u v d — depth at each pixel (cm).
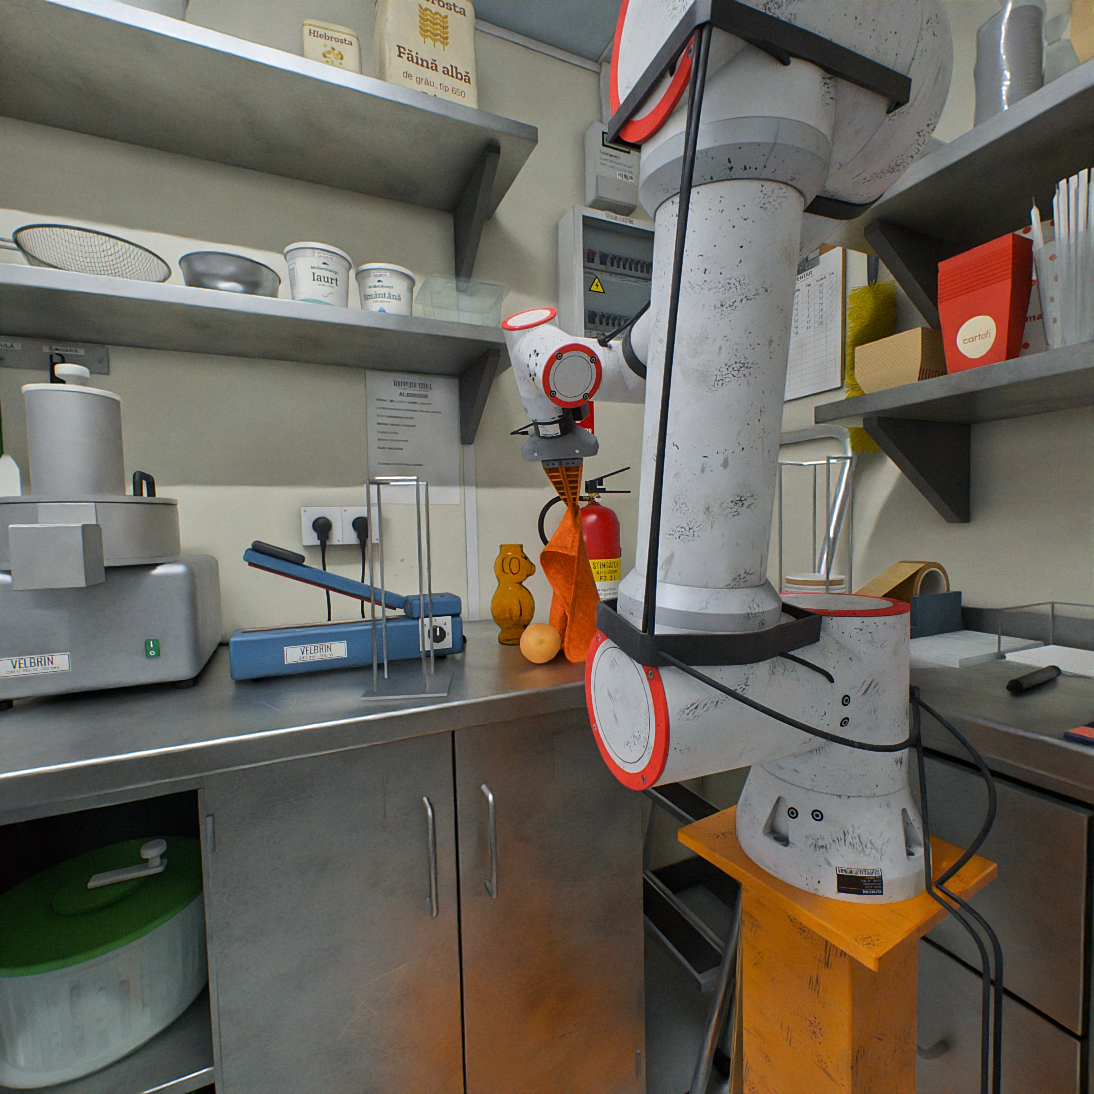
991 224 87.3
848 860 40.7
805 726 32.6
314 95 93.7
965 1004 62.3
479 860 78.0
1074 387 70.0
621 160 142.1
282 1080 68.3
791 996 45.6
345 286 103.0
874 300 106.9
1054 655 77.6
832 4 29.5
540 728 81.1
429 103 97.8
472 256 123.6
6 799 54.5
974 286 74.7
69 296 82.5
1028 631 89.3
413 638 93.1
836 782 41.8
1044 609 88.6
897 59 31.9
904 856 40.9
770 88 29.4
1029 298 73.1
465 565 134.8
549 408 81.2
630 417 152.6
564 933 84.1
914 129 35.4
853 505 118.1
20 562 64.3
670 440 35.4
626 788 87.8
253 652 83.3
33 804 55.4
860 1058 42.2
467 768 76.7
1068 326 67.8
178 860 82.5
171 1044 70.4
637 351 66.6
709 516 34.9
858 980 41.7
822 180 33.2
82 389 72.3
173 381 108.8
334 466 121.6
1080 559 84.3
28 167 98.6
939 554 102.7
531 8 128.1
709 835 49.4
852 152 35.6
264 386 115.3
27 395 71.2
